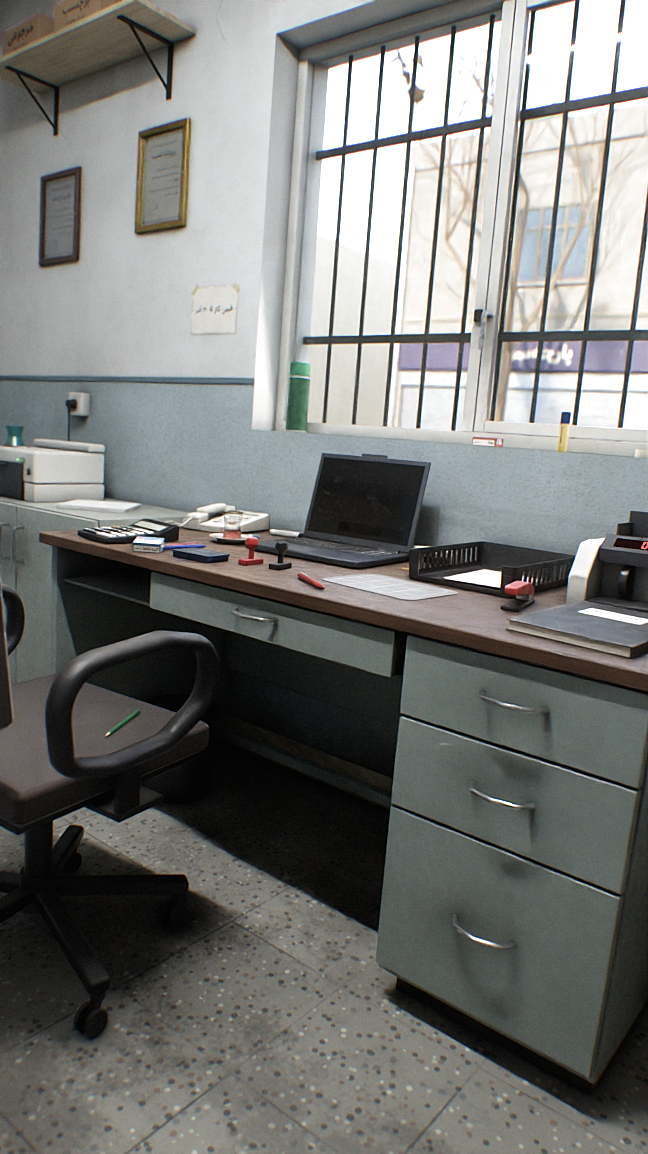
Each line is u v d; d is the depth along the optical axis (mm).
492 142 2010
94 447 2769
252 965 1566
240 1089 1260
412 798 1388
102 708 1599
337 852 2029
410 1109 1245
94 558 2133
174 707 2388
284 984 1518
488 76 2115
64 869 1823
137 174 2688
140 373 2796
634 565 1538
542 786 1231
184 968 1541
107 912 1701
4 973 1483
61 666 2109
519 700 1242
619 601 1562
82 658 1196
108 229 2836
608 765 1161
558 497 1886
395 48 2315
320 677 2336
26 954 1542
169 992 1470
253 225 2403
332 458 2166
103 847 1964
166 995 1462
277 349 2513
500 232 2021
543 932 1252
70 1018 1383
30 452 2612
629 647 1176
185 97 2534
